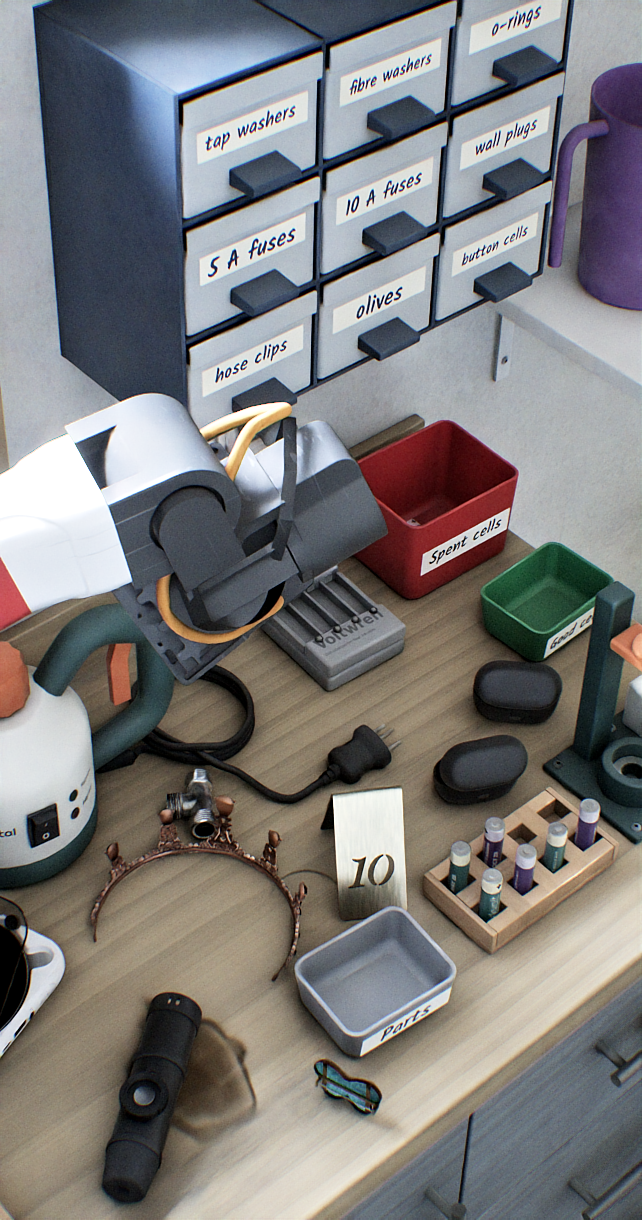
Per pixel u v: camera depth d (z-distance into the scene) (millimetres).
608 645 1382
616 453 2003
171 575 974
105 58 1163
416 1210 1333
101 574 922
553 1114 1421
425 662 1549
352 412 1653
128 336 1289
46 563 911
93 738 1411
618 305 1589
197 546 928
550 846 1351
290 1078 1255
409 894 1372
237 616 981
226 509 930
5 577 907
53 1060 1260
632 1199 1673
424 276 1373
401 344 1356
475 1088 1256
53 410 1404
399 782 1451
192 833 1399
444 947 1338
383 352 1348
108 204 1235
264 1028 1283
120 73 1157
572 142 1483
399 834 1341
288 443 970
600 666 1398
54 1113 1231
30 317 1341
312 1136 1224
